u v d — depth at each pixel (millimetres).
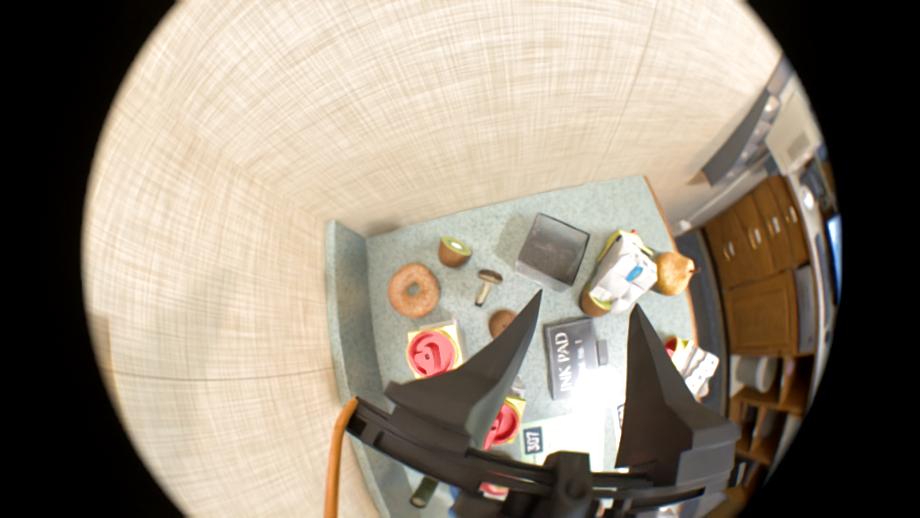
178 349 81
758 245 525
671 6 63
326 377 266
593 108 220
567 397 294
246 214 195
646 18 91
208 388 98
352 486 202
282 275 242
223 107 110
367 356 349
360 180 286
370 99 178
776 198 342
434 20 117
